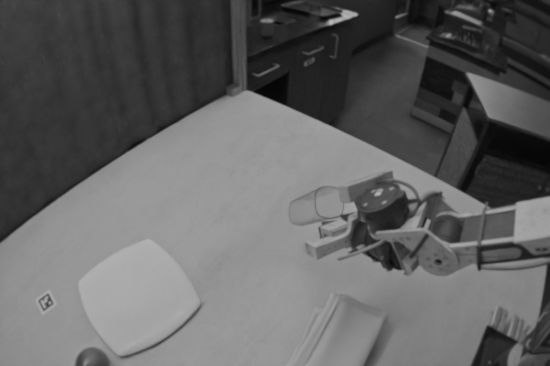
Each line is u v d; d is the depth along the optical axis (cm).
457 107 241.2
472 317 59.8
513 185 133.1
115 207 83.5
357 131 255.0
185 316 60.8
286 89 181.8
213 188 90.0
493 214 34.0
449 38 219.7
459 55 216.8
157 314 60.2
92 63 77.2
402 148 241.0
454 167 158.4
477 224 34.6
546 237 24.8
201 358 55.5
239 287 68.2
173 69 103.5
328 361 51.5
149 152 100.9
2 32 50.8
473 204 86.2
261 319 62.7
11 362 45.4
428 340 57.2
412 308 63.4
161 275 67.3
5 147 64.3
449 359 53.0
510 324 53.5
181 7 92.1
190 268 71.2
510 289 63.7
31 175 75.4
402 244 40.7
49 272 65.9
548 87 373.6
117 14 76.4
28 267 65.8
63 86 73.4
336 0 287.9
